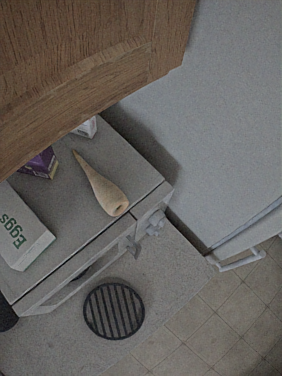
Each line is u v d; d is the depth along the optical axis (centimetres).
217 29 28.4
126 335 63.9
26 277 46.4
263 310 152.0
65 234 50.9
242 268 164.9
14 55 15.5
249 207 49.3
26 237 43.0
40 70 19.2
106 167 57.9
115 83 27.5
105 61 23.4
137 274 73.4
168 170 68.0
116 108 68.2
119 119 71.3
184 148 55.4
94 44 21.2
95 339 64.1
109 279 72.2
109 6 17.7
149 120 59.2
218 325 147.5
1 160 22.9
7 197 45.9
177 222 86.8
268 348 139.2
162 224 60.1
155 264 75.0
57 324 64.9
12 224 43.8
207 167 53.0
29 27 14.4
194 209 70.3
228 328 146.6
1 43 13.7
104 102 28.9
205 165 53.1
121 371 131.2
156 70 30.9
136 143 72.8
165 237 78.7
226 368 133.6
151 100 53.0
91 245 50.6
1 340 59.9
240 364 134.6
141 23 23.0
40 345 61.3
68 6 15.1
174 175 67.2
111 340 64.4
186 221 80.1
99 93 26.9
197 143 50.4
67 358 60.5
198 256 76.8
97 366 60.4
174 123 52.2
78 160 56.8
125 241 61.3
